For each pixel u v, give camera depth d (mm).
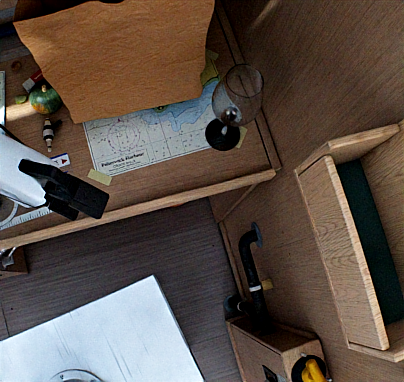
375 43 417
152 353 690
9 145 401
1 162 394
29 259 1535
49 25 474
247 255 1106
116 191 773
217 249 1607
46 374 665
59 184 407
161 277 1566
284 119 738
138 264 1569
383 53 409
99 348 684
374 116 461
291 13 588
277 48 678
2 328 1467
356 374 677
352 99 499
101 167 781
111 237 1583
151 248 1587
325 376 806
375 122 463
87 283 1536
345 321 449
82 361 676
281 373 880
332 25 490
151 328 700
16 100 786
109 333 691
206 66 846
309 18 541
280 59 680
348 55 477
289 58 644
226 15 880
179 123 813
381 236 483
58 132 789
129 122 805
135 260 1571
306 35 566
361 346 420
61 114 797
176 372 686
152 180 784
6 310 1484
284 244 922
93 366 676
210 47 857
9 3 772
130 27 531
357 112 496
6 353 666
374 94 449
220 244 1612
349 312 433
